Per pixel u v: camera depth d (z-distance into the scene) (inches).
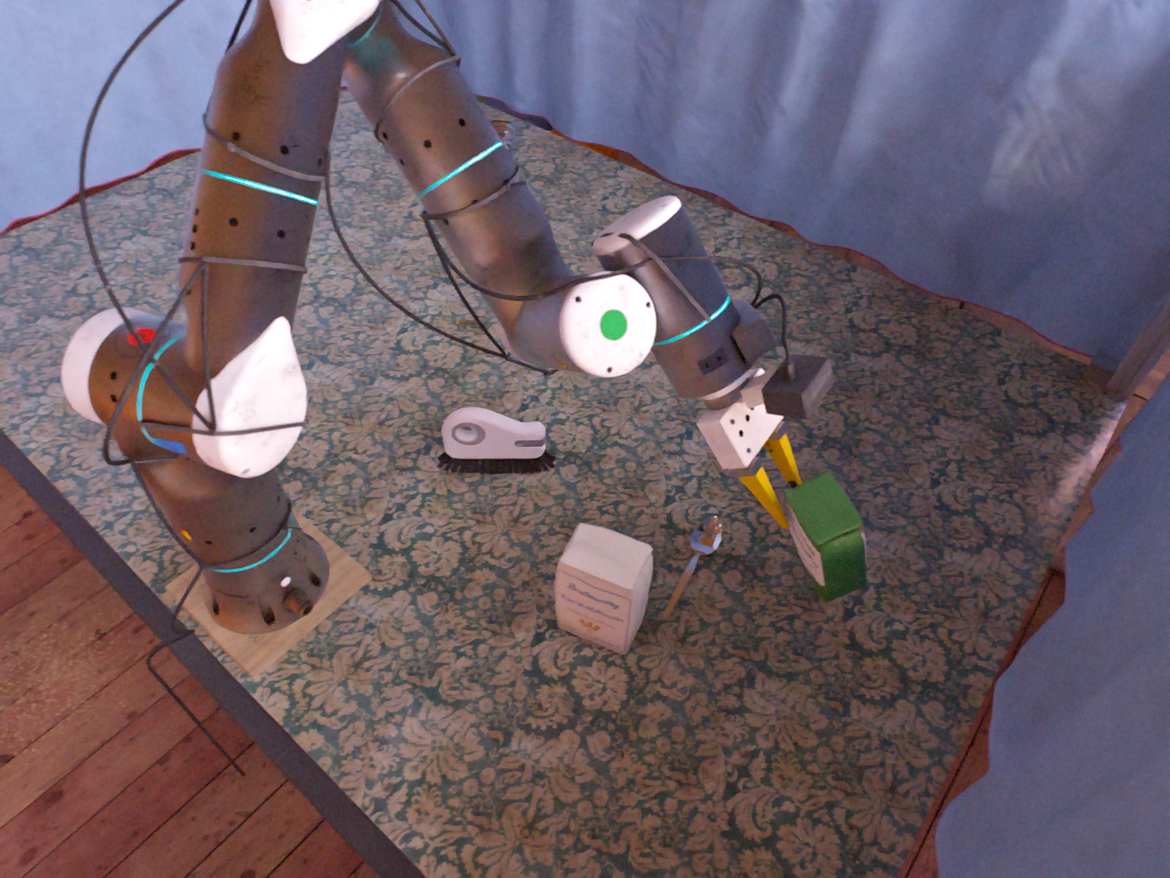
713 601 41.26
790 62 55.97
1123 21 42.87
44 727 65.65
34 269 59.09
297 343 54.07
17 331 54.33
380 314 56.33
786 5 54.12
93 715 66.45
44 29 58.11
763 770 35.47
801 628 40.31
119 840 59.98
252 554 35.22
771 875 32.58
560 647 39.32
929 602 41.48
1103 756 22.63
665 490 46.16
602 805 34.32
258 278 27.14
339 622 39.97
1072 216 50.95
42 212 63.86
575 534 36.33
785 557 43.20
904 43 50.87
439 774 35.05
